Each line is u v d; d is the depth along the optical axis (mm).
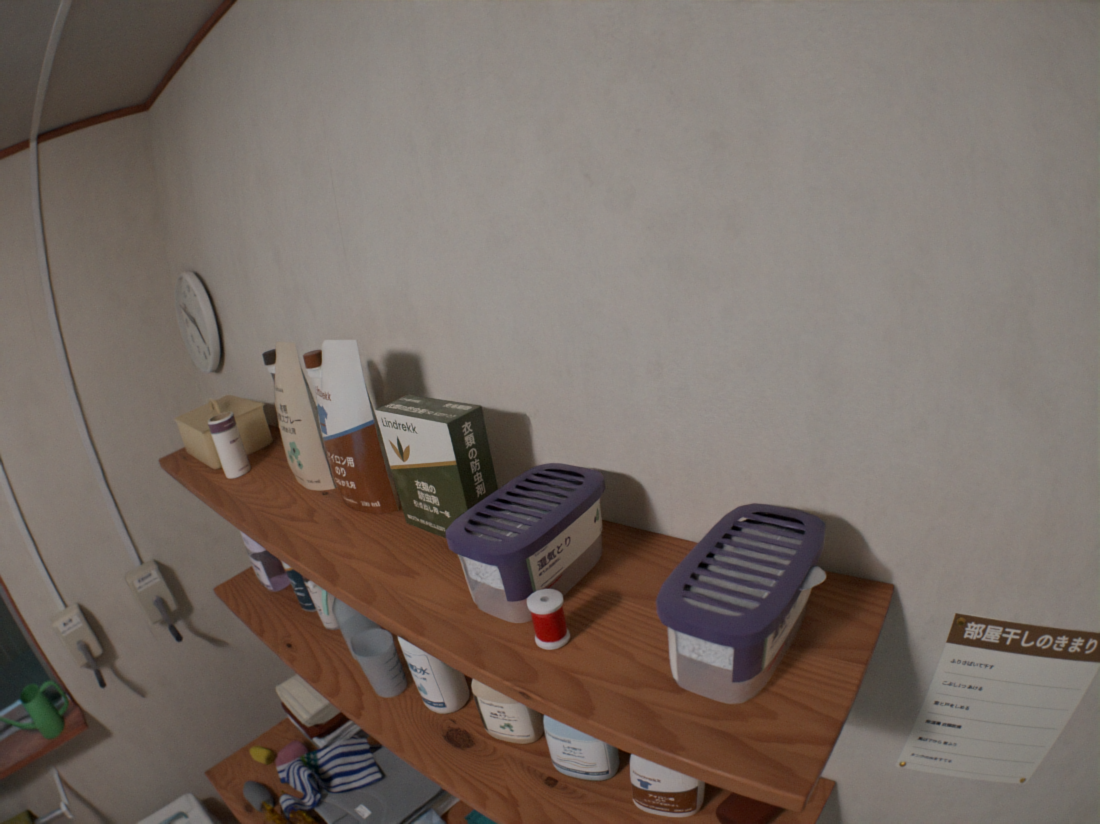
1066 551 325
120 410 1213
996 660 389
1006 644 379
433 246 638
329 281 794
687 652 371
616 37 416
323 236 766
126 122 1068
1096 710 309
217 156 907
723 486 525
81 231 1047
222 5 730
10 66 450
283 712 1652
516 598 473
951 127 293
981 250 314
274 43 689
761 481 498
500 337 627
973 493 374
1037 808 366
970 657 407
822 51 326
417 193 623
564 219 522
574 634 469
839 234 379
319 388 705
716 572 387
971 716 418
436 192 605
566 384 595
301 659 917
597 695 401
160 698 1301
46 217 953
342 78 628
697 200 438
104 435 1180
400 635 513
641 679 409
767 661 359
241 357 1106
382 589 561
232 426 864
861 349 401
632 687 403
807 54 334
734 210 423
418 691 833
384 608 531
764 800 301
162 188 1157
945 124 295
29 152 855
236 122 825
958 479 380
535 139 505
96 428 1160
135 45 725
